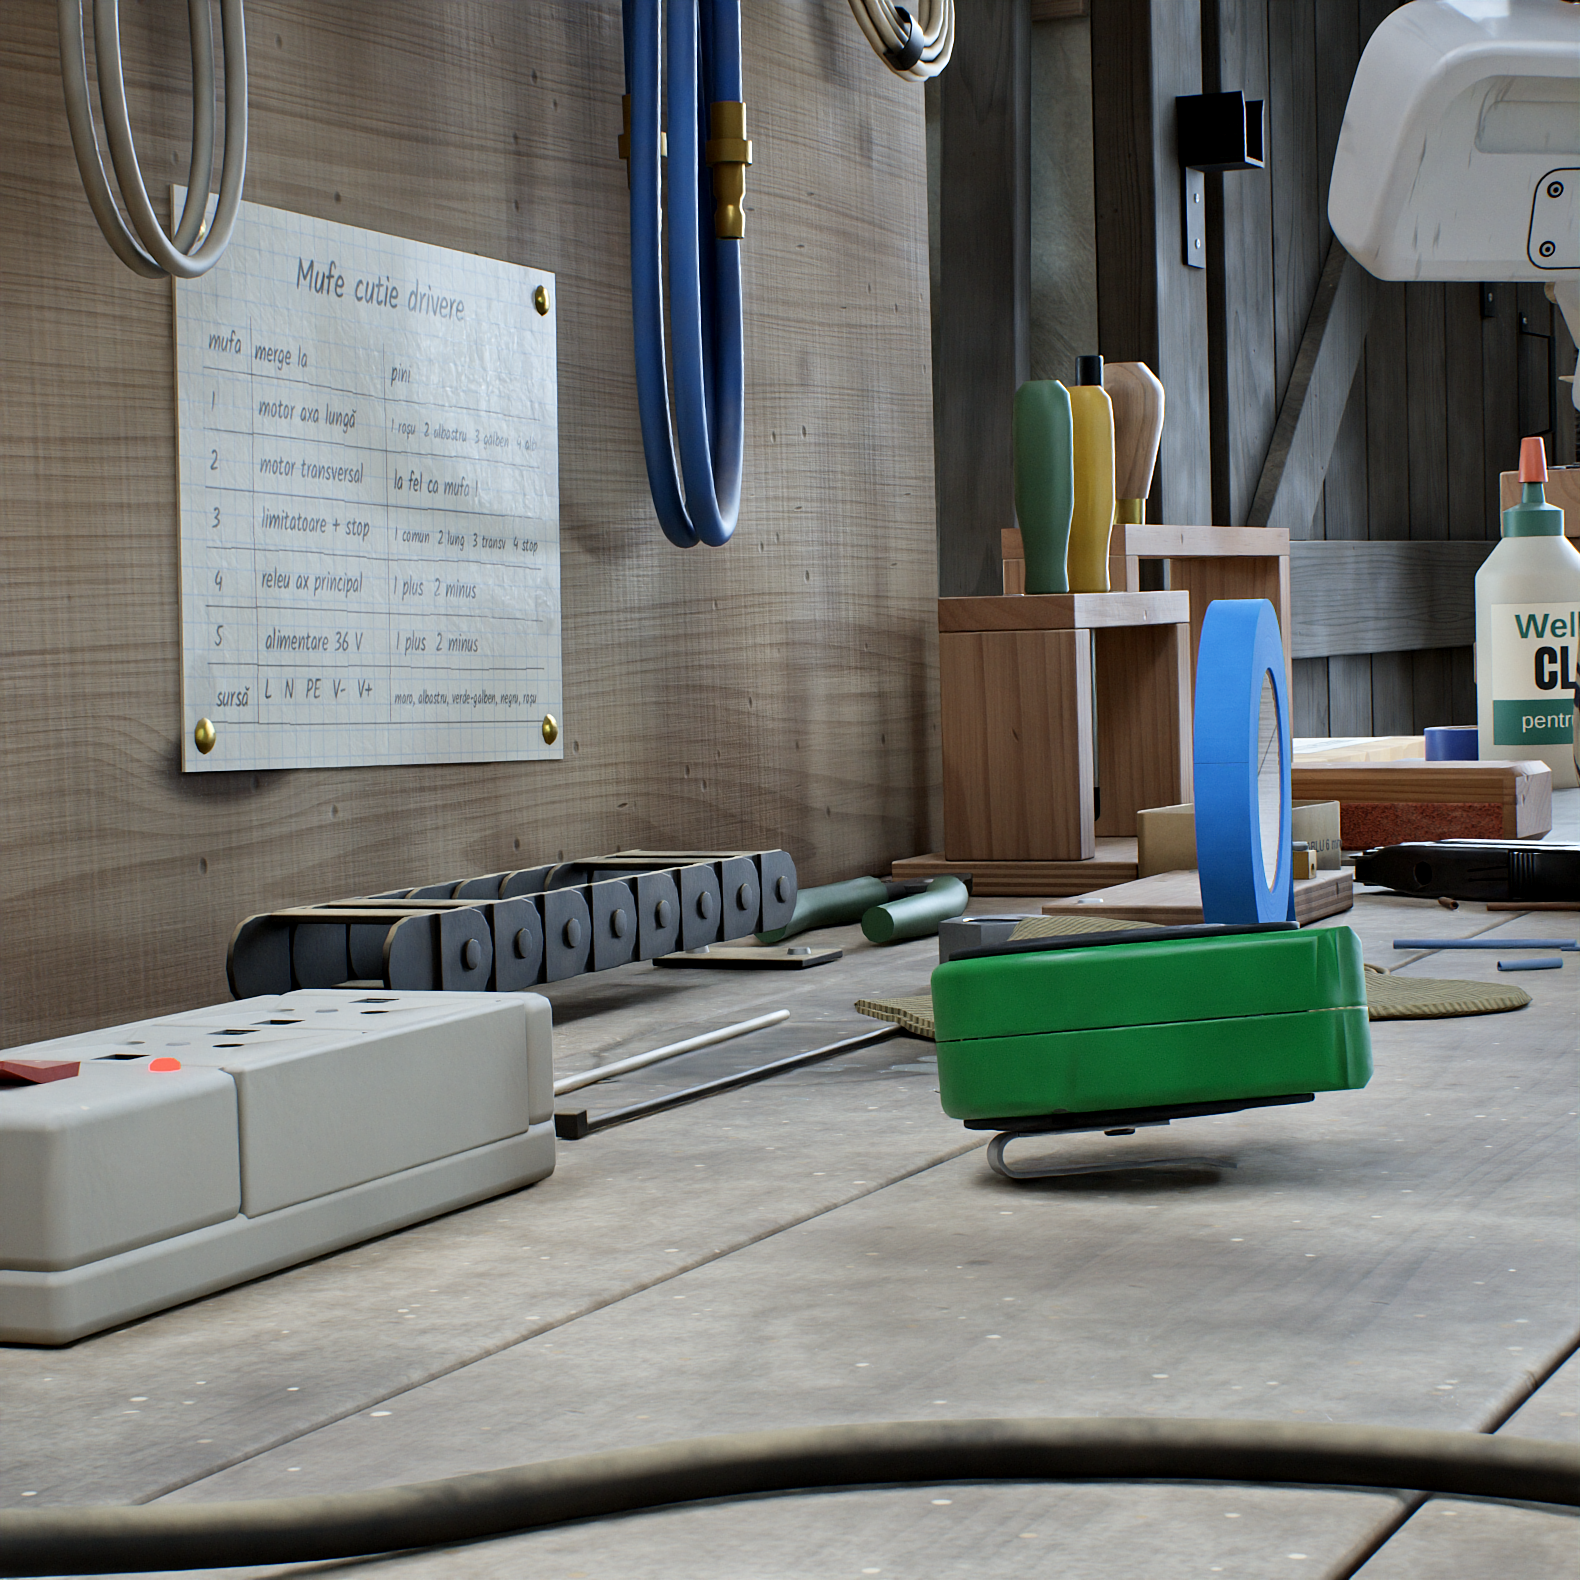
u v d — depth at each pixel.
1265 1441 0.417
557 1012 0.935
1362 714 3.606
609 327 1.146
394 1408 0.473
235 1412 0.475
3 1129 0.518
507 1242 0.596
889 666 1.362
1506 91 1.033
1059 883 1.244
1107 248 3.147
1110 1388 0.472
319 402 0.981
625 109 1.119
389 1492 0.398
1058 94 3.156
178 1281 0.543
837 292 1.318
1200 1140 0.683
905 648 1.377
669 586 1.186
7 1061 0.558
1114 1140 0.686
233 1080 0.559
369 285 1.006
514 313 1.085
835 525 1.315
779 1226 0.607
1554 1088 0.739
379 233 1.012
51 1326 0.517
